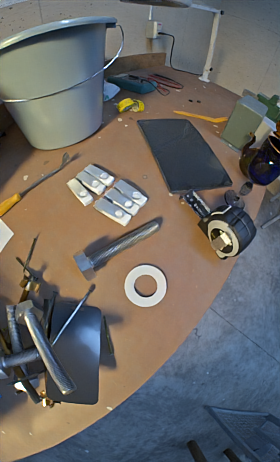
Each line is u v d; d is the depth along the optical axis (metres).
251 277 1.120
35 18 0.140
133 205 0.267
